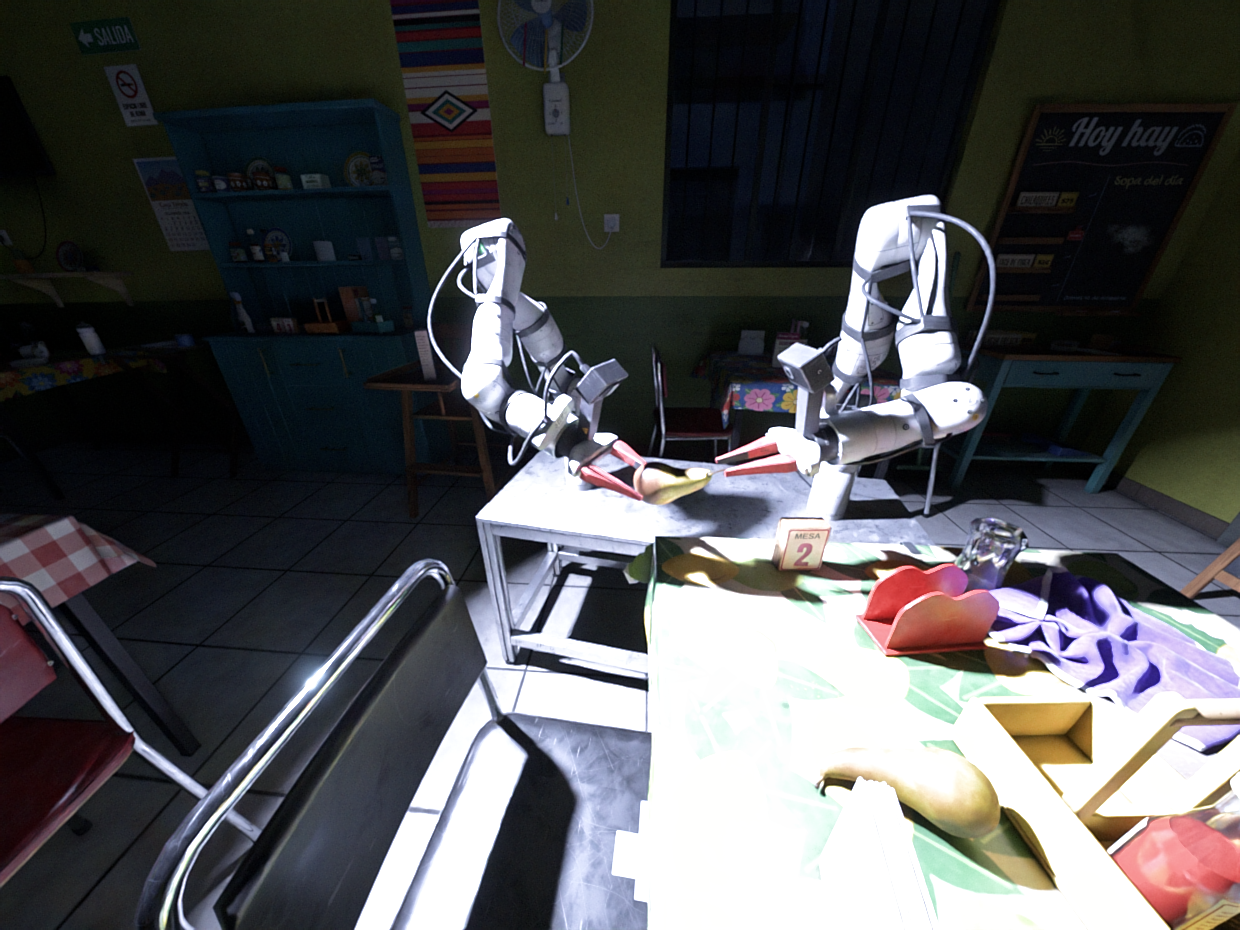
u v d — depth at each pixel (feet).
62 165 7.551
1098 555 2.187
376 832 1.345
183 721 3.813
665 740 1.348
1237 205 6.137
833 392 1.833
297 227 7.683
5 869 1.765
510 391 2.305
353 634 1.405
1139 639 1.643
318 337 7.195
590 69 6.374
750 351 7.428
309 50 6.526
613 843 1.839
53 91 7.025
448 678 1.782
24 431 9.549
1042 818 1.038
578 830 1.883
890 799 0.852
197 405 9.657
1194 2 5.471
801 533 1.993
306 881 1.080
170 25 6.502
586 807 1.966
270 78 6.730
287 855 1.036
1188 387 6.710
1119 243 6.730
